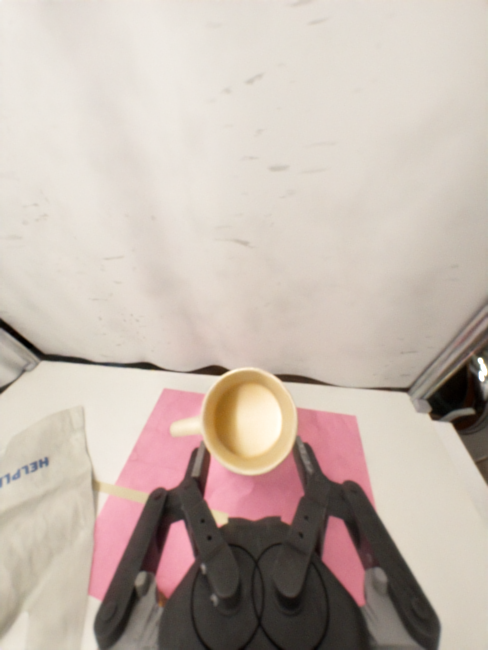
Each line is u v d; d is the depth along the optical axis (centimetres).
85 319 45.0
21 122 21.4
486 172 17.4
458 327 29.1
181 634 7.7
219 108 18.1
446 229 20.6
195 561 9.8
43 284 39.4
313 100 17.3
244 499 31.1
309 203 22.5
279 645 7.2
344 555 25.8
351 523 12.2
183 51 16.2
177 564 27.1
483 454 66.2
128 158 23.4
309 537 9.8
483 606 22.0
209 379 48.2
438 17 13.3
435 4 13.0
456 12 13.0
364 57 15.3
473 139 16.2
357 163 19.3
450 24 13.3
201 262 30.1
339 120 17.8
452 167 17.5
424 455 32.2
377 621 8.0
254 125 18.7
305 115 18.0
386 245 22.8
